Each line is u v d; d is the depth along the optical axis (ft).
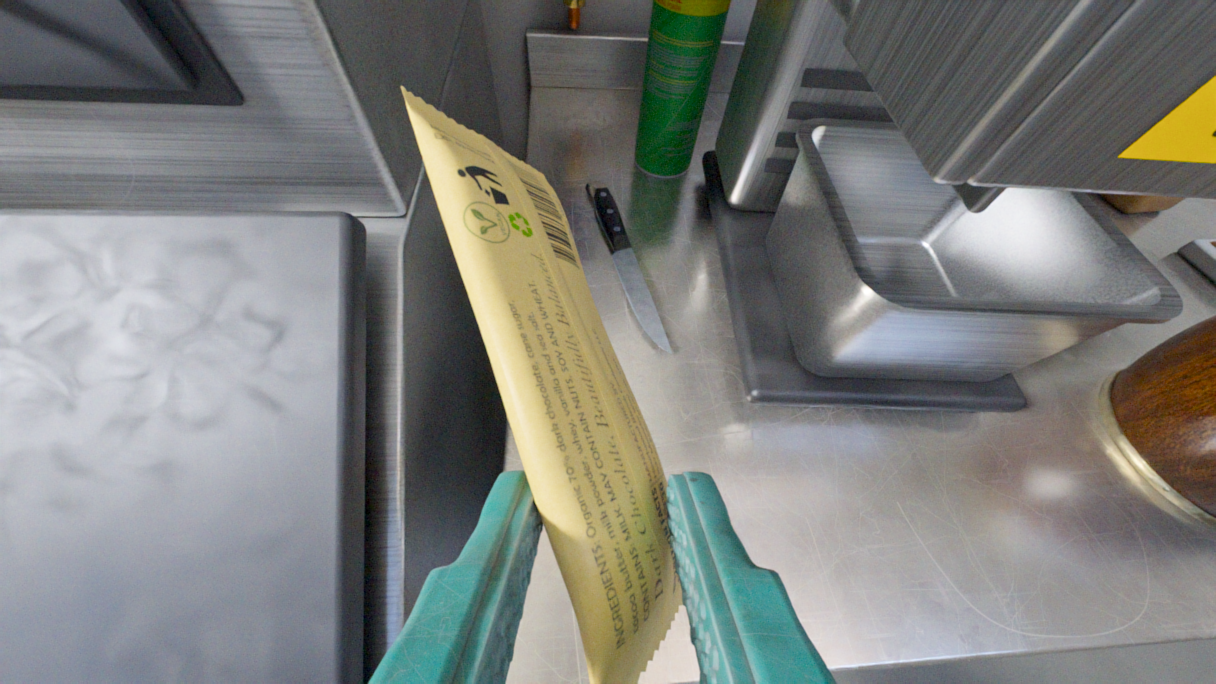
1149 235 1.491
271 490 0.665
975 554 0.876
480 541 0.258
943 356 0.858
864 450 0.985
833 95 0.961
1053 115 0.390
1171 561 0.893
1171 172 0.441
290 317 0.685
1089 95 0.375
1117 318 0.684
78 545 0.637
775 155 1.091
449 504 1.052
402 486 0.781
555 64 1.712
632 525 0.317
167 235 0.677
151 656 0.636
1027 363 0.884
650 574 0.311
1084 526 0.921
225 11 0.535
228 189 0.751
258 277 0.685
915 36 0.489
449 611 0.208
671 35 1.131
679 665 0.744
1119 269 0.781
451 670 0.178
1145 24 0.329
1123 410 1.028
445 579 0.227
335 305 0.692
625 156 1.555
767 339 1.020
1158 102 0.380
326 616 0.660
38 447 0.641
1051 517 0.927
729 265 1.155
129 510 0.646
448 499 1.045
